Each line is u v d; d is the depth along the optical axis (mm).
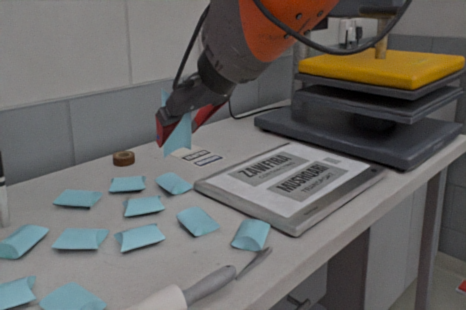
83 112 1272
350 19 2243
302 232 933
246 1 494
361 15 1382
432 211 1555
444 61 1332
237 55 543
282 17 487
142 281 784
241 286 770
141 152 1356
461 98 2391
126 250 857
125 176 1193
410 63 1311
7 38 1101
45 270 819
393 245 2096
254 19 500
